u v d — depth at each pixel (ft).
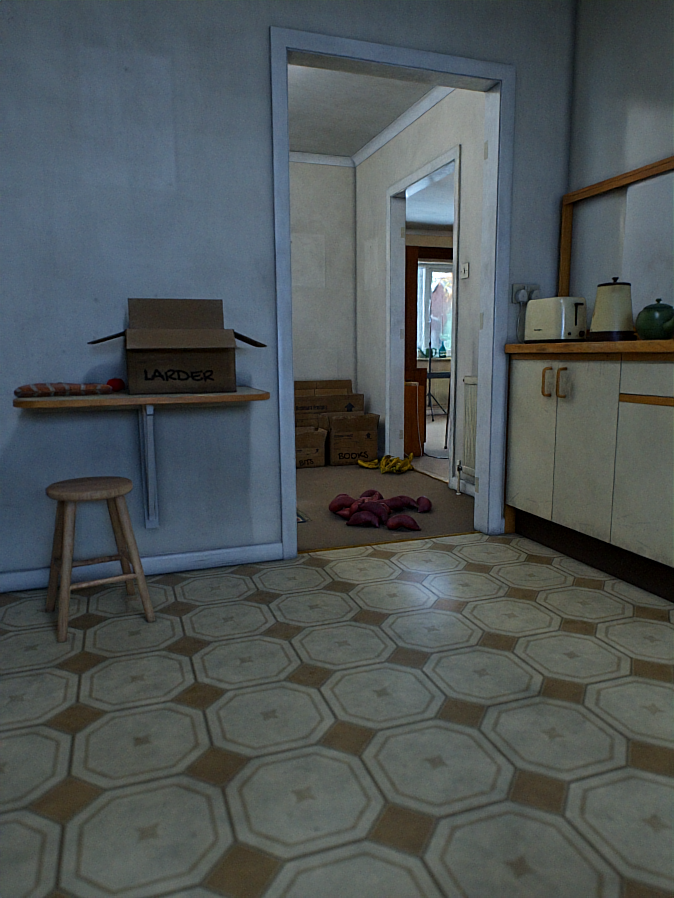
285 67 7.926
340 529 10.391
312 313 17.755
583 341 8.687
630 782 4.237
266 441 8.589
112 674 5.734
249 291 8.217
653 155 8.027
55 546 6.970
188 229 7.859
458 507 11.790
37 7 6.997
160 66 7.487
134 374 6.752
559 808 4.002
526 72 9.050
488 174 9.340
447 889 3.406
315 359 17.981
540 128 9.255
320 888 3.420
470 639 6.366
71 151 7.313
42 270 7.395
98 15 7.201
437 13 8.495
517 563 8.637
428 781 4.265
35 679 5.658
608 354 7.671
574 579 8.012
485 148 9.369
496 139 9.098
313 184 17.233
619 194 8.597
